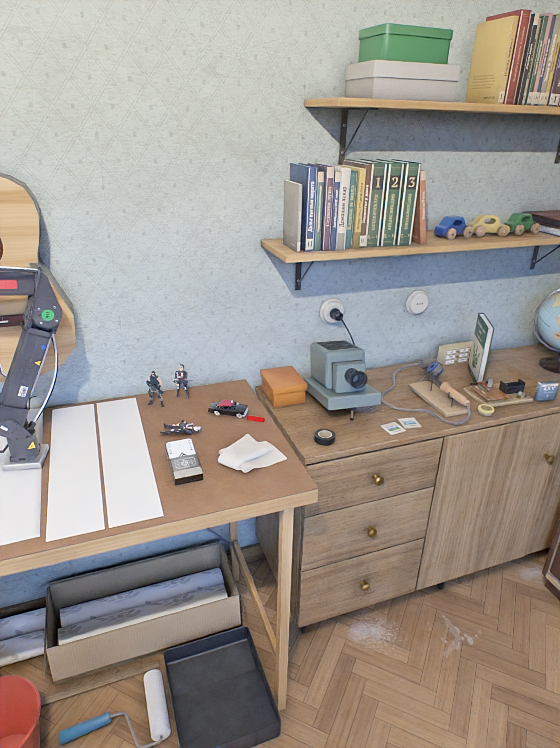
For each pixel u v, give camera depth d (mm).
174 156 1318
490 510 1685
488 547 1770
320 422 1474
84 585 1721
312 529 1429
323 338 1706
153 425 1364
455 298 1831
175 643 1620
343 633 1726
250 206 1440
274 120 1367
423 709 1509
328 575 1535
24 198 1134
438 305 1818
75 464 1202
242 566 1717
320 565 1503
